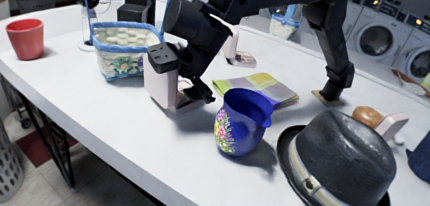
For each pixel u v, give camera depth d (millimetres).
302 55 841
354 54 1361
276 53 873
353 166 333
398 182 458
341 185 348
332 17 431
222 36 367
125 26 592
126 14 709
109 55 477
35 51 548
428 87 1229
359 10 2552
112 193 1127
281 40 928
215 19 391
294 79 804
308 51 894
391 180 319
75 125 425
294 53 850
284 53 863
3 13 1159
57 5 3444
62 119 446
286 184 401
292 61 854
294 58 851
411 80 1122
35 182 1052
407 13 2629
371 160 322
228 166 408
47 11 667
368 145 379
